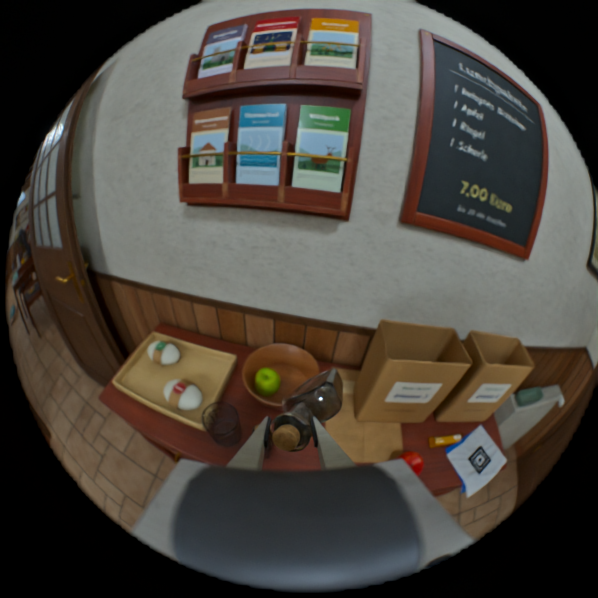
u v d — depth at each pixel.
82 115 0.341
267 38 0.261
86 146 0.432
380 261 0.527
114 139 0.430
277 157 0.416
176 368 0.593
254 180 0.447
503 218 0.398
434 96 0.304
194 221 0.548
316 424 0.136
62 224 0.442
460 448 0.420
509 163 0.327
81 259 0.546
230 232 0.550
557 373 0.615
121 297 0.762
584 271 0.360
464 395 0.439
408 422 0.516
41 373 0.817
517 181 0.341
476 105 0.282
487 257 0.465
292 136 0.405
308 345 0.695
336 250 0.532
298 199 0.431
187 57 0.302
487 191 0.379
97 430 0.812
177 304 0.707
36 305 1.460
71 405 0.832
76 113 0.235
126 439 0.875
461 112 0.305
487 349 0.500
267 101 0.368
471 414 0.479
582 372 0.460
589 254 0.313
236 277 0.616
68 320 0.764
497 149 0.321
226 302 0.662
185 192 0.453
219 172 0.438
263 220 0.521
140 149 0.451
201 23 0.221
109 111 0.368
